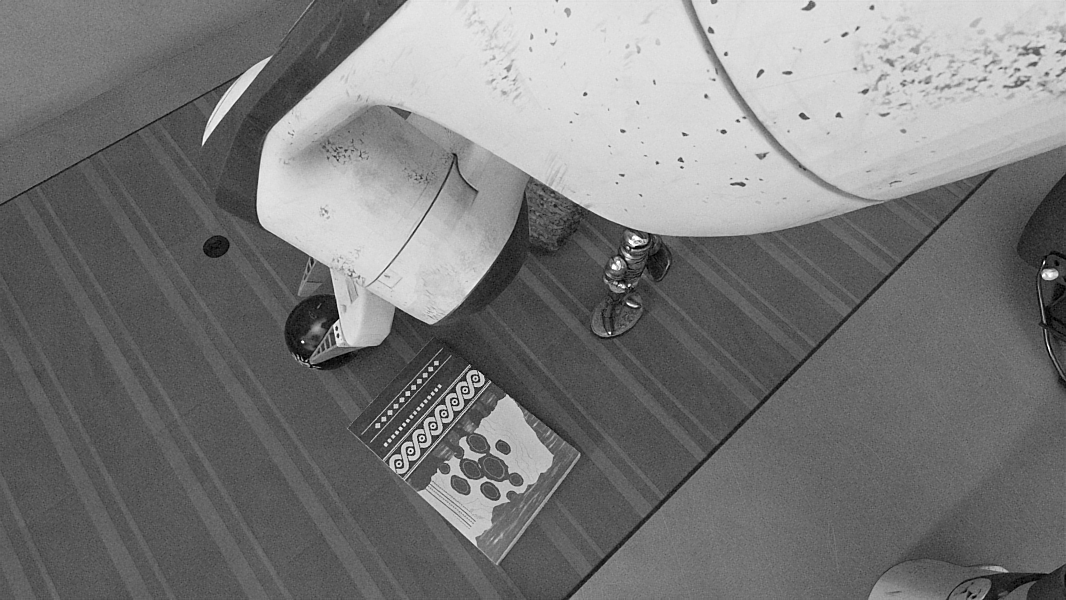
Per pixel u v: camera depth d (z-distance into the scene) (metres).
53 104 0.836
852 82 0.099
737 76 0.109
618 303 0.660
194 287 0.681
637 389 0.628
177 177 0.748
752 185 0.130
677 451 0.600
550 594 0.544
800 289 0.679
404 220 0.306
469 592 0.544
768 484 0.587
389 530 0.567
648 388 0.628
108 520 0.572
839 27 0.094
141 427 0.611
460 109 0.170
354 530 0.568
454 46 0.155
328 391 0.627
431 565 0.554
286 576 0.550
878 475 0.590
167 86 0.816
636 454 0.599
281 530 0.568
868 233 0.712
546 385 0.630
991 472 0.592
